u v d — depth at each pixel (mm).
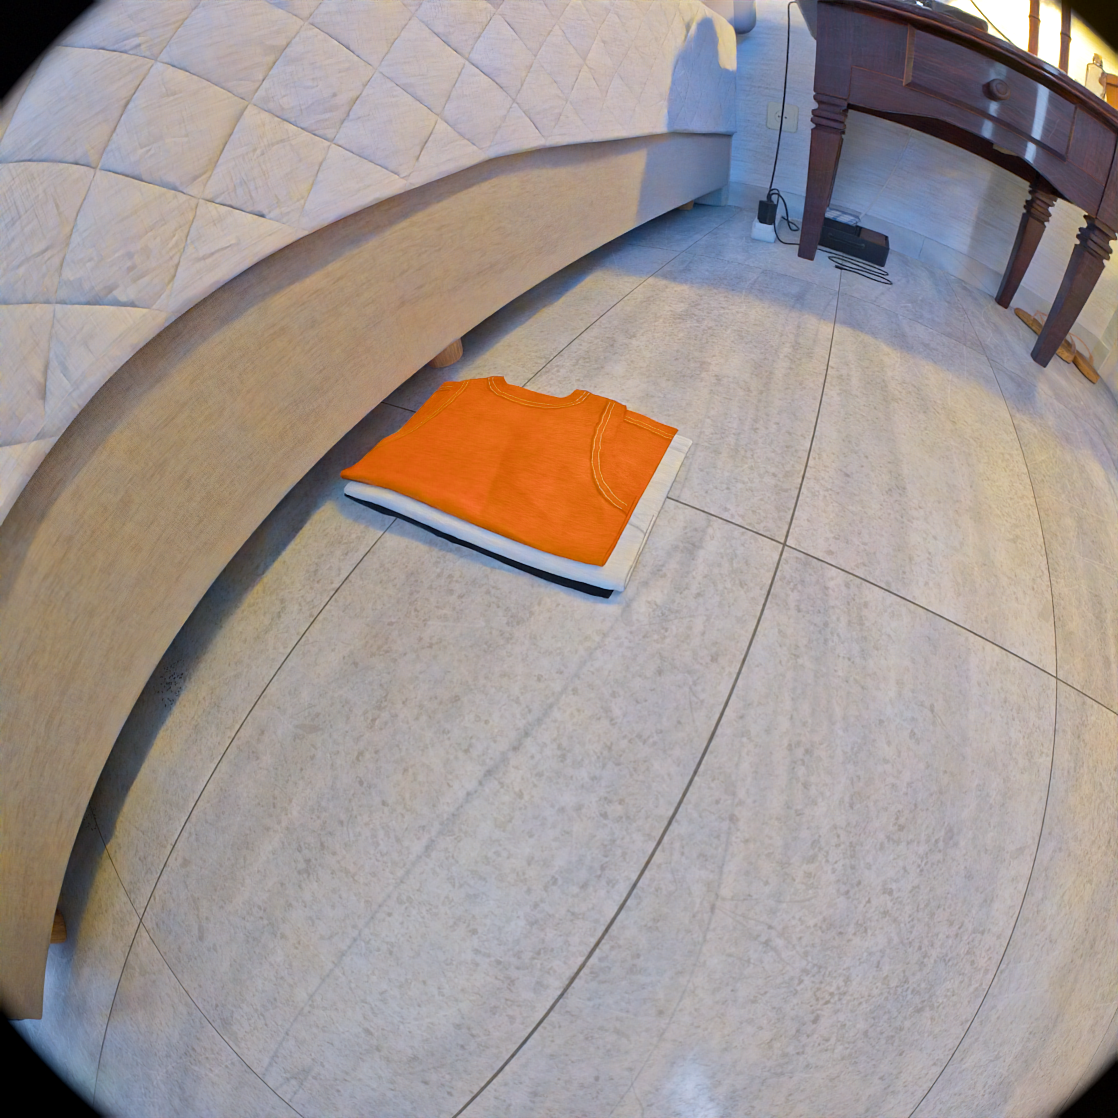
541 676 260
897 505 306
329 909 178
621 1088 111
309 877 189
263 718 251
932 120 382
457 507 310
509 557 301
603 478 323
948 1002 96
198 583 222
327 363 257
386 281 265
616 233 508
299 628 291
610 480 321
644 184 502
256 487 245
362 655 276
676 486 334
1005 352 469
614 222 490
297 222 166
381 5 92
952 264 668
